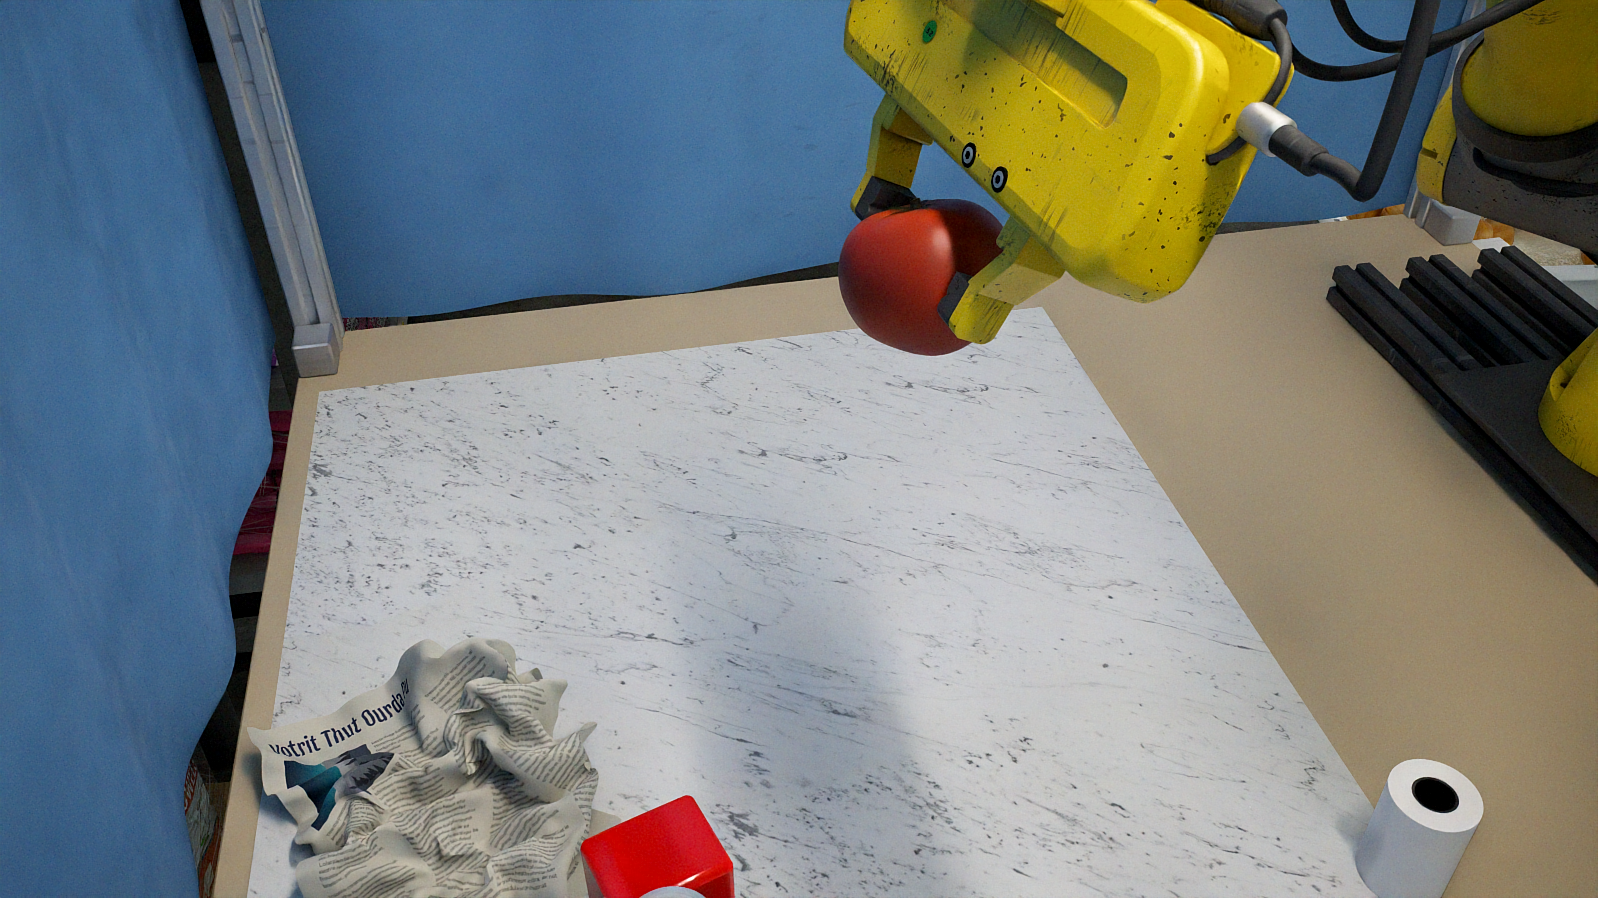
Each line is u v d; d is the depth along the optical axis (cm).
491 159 95.5
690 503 83.0
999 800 65.0
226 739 165.9
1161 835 63.3
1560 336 95.2
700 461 86.4
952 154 44.9
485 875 59.4
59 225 56.2
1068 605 75.6
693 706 69.9
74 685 50.6
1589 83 70.0
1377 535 80.4
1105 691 70.5
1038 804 64.8
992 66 43.7
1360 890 60.8
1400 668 71.8
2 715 45.2
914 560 78.7
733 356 96.0
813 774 66.3
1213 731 68.3
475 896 58.7
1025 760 66.9
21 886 45.6
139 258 69.4
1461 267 105.4
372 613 75.6
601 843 53.0
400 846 61.5
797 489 84.0
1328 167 33.7
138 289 68.8
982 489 83.8
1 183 52.0
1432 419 89.6
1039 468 85.4
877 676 71.5
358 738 68.2
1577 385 79.6
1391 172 111.3
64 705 49.5
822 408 90.9
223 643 71.5
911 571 77.9
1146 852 62.5
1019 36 43.2
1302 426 89.1
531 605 76.0
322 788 64.3
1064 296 102.5
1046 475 84.9
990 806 64.7
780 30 93.7
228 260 86.5
